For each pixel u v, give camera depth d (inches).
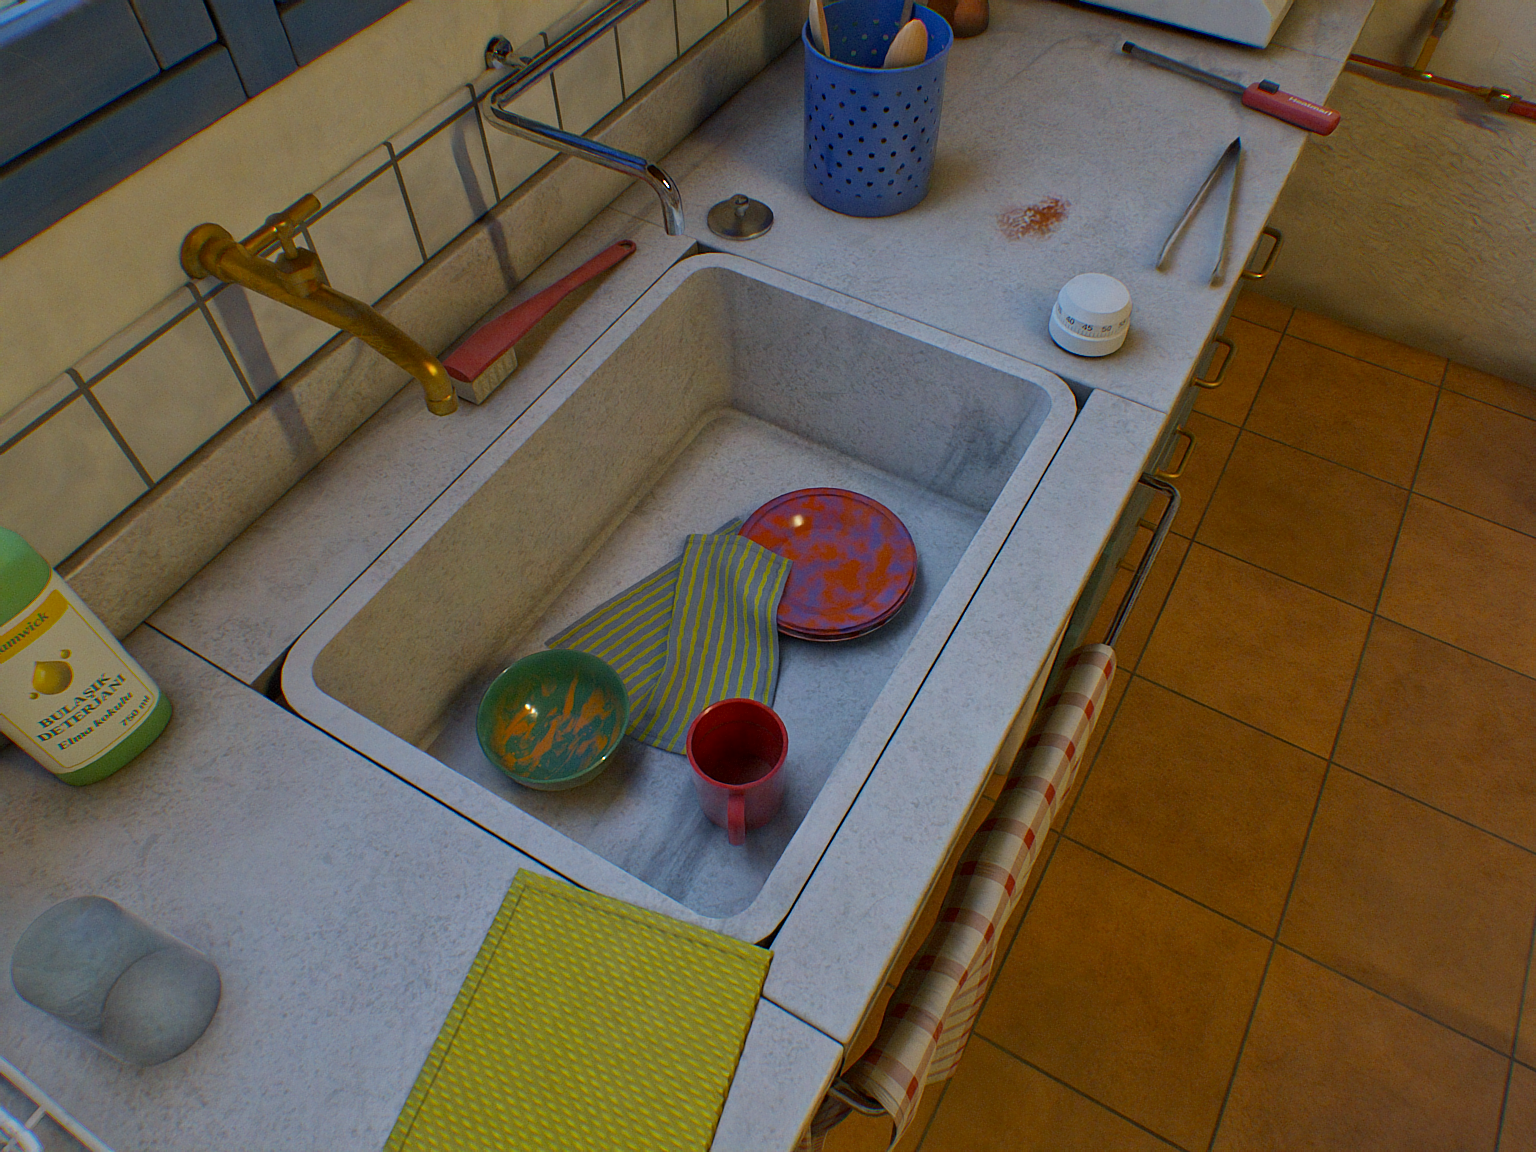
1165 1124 55.13
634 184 45.09
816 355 42.61
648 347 41.00
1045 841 64.34
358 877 27.27
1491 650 72.35
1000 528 34.06
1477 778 66.71
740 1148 23.61
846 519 42.84
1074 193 44.74
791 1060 24.70
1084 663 34.27
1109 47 51.94
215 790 28.69
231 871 27.35
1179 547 77.60
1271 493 80.67
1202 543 77.82
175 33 26.66
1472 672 71.31
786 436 46.67
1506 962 59.93
